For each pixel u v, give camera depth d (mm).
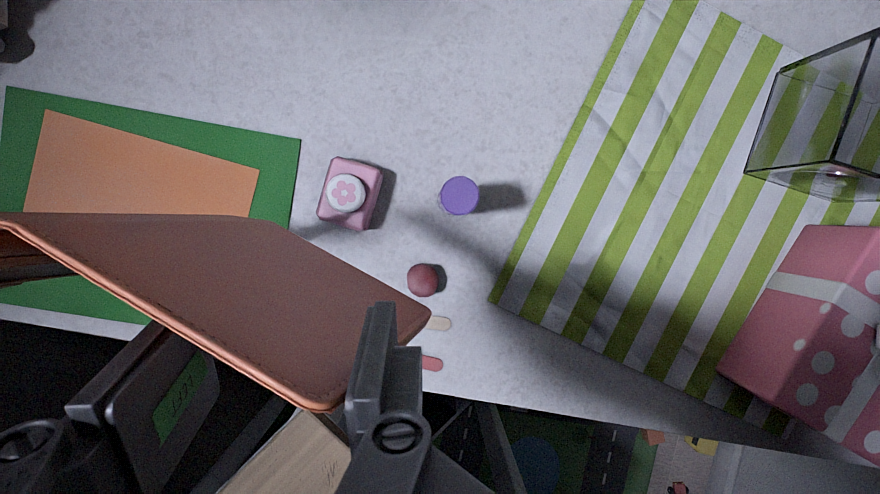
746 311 351
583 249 341
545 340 347
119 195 322
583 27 330
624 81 333
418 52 326
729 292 349
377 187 315
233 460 678
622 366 352
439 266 339
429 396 868
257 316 123
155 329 111
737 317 351
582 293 344
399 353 115
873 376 295
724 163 341
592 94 333
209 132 322
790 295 323
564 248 341
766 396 298
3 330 1072
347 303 163
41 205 321
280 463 349
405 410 90
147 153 321
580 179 337
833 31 339
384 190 333
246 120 325
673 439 1167
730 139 340
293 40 322
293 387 101
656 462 1170
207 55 320
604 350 348
